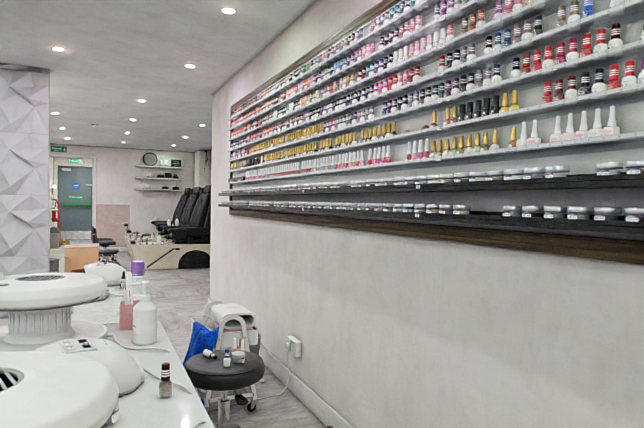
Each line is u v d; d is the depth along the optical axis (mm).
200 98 5419
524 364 1395
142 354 1298
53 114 6658
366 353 2213
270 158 3353
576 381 1244
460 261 1643
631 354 1116
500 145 1472
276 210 3010
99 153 10598
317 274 2710
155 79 4606
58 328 1339
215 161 5078
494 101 1452
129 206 10886
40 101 4290
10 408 526
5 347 1256
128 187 10863
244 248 4059
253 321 2747
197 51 3715
